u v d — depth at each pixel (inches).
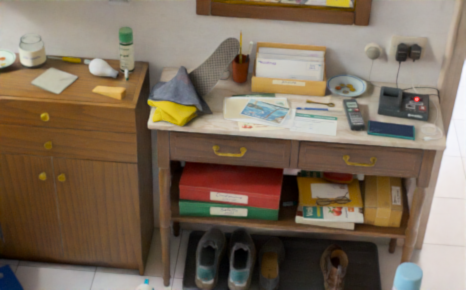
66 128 115.52
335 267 133.95
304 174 127.78
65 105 113.01
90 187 121.32
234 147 112.95
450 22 114.50
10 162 119.68
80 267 133.41
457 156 158.99
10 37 121.25
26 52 117.06
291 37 117.74
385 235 121.05
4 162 119.76
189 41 119.38
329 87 117.42
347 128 111.50
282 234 139.98
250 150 113.05
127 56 116.94
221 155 112.14
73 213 124.60
